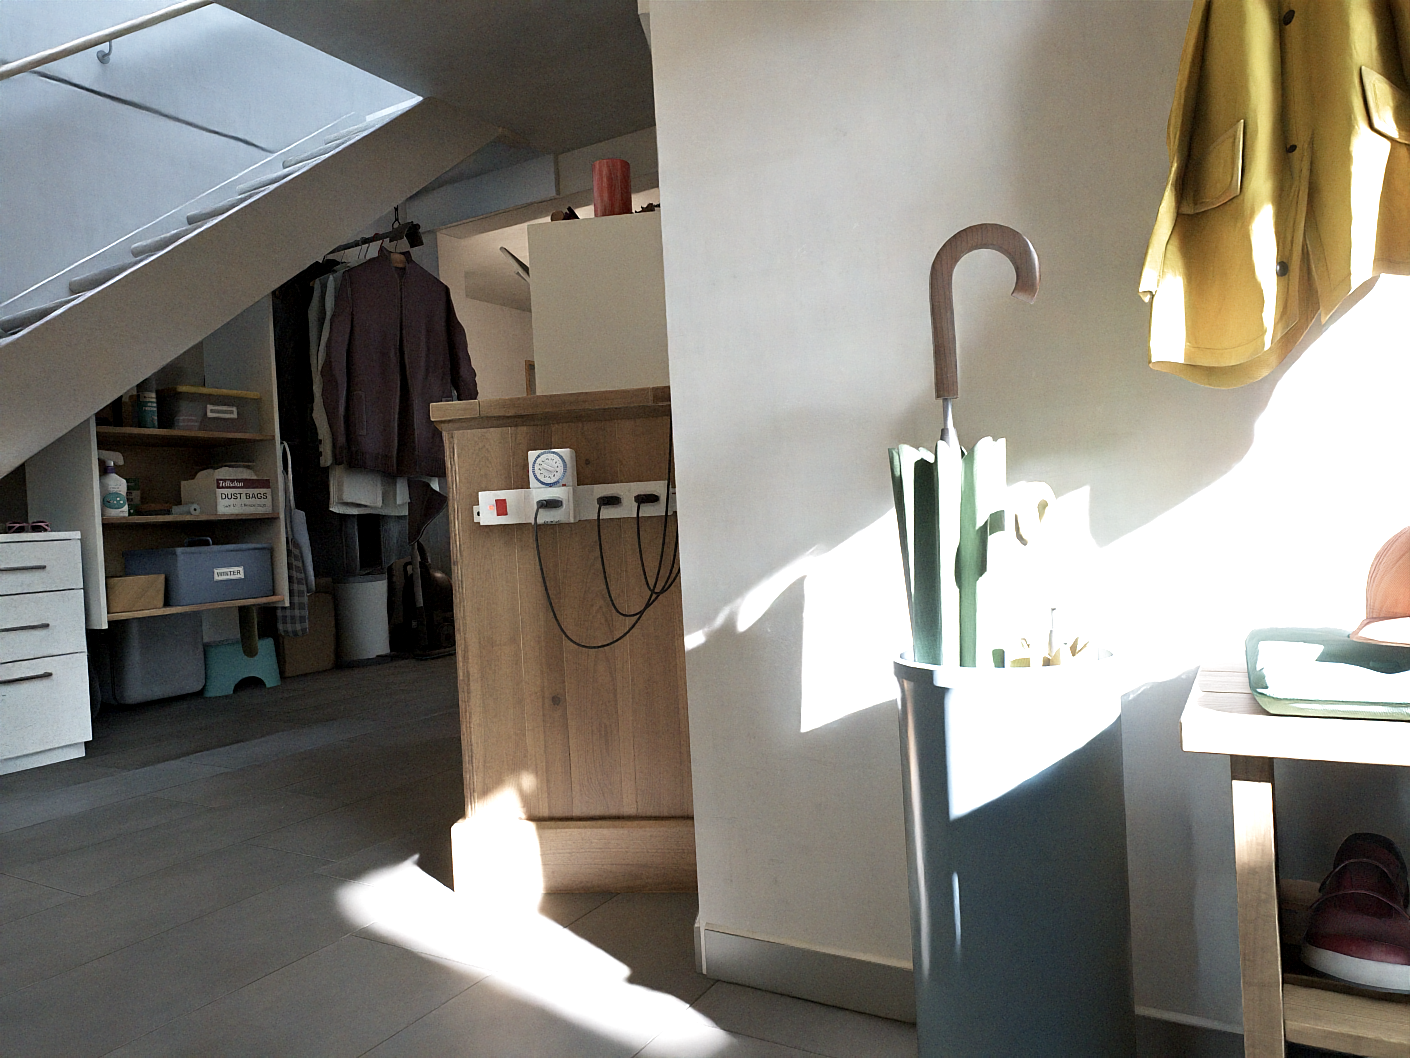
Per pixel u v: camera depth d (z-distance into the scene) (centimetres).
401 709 343.0
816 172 119.8
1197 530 99.8
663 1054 112.9
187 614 384.9
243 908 165.0
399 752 275.9
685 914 152.4
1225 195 88.8
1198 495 99.7
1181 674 101.0
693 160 128.7
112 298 291.6
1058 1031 85.6
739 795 128.4
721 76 126.1
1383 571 75.0
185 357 418.9
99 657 367.7
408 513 409.2
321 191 358.6
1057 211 105.7
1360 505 92.7
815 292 120.4
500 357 782.0
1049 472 107.0
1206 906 100.6
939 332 96.4
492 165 503.2
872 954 119.5
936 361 96.6
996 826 86.3
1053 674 84.8
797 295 121.7
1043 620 107.9
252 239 333.1
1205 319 92.8
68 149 381.2
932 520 95.7
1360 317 92.2
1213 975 100.5
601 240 165.3
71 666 287.5
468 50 371.7
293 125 471.2
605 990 129.1
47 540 296.5
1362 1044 66.1
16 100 365.9
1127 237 102.2
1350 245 82.8
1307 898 88.2
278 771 261.2
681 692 162.7
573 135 458.7
